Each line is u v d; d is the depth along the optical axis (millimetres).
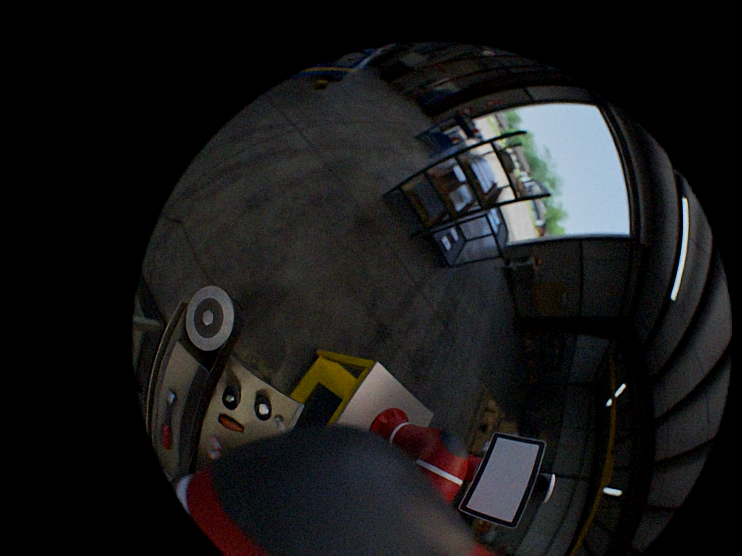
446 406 2457
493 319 3984
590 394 7881
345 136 917
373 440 72
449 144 1808
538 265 4627
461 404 2818
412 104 1497
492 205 1212
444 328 2379
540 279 4977
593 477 4965
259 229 672
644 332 3090
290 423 355
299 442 52
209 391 170
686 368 998
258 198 579
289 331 953
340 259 1220
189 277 310
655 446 1525
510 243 4584
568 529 3738
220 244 461
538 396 9302
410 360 1881
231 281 592
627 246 2573
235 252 573
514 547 4397
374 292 1505
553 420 8395
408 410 752
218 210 347
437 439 442
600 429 6446
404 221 1738
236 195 420
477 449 2884
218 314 152
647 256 2165
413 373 1919
